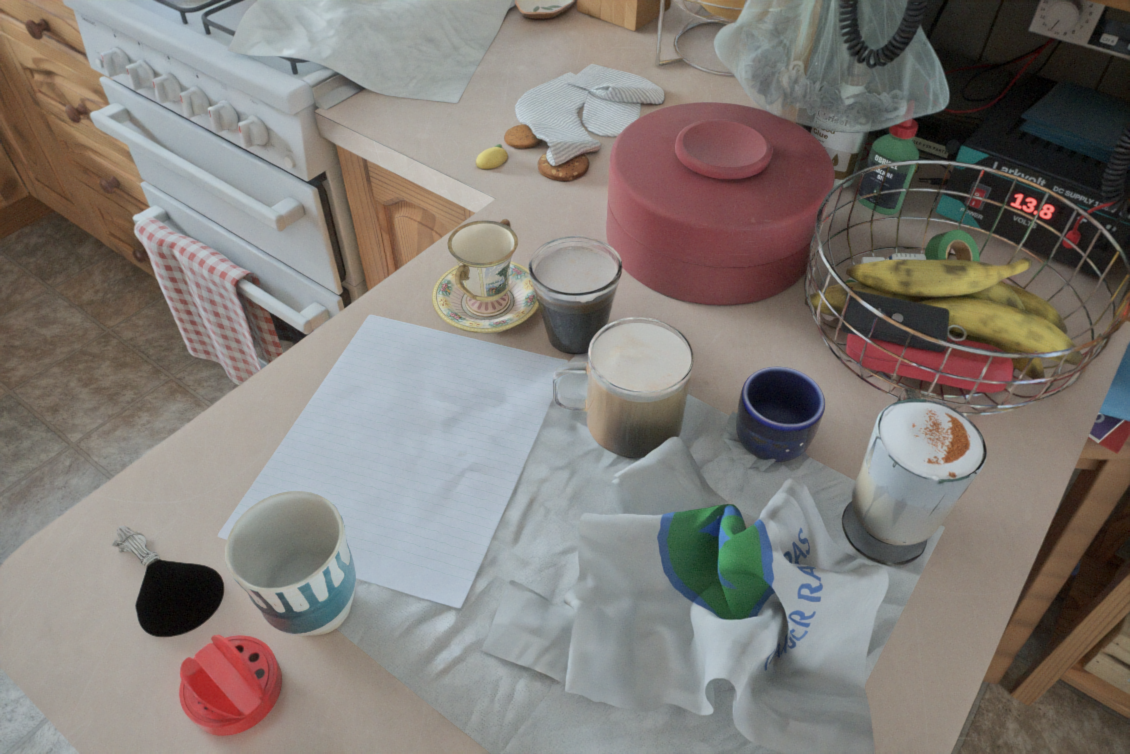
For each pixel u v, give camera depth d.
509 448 0.764
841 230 0.908
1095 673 1.393
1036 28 0.819
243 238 1.477
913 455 0.604
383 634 0.645
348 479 0.741
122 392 1.978
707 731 0.598
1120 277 0.933
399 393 0.808
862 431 0.784
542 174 1.047
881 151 0.959
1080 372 0.772
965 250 0.905
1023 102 0.990
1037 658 1.465
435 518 0.714
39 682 0.618
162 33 1.229
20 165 2.198
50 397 1.965
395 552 0.692
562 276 0.805
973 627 0.654
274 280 1.488
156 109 1.385
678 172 0.875
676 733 0.597
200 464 0.751
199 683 0.586
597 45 1.280
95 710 0.605
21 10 1.620
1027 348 0.782
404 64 1.212
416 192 1.150
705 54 1.264
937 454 0.601
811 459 0.760
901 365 0.792
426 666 0.629
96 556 0.688
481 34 1.292
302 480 0.740
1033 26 0.820
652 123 0.938
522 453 0.761
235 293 1.463
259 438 0.771
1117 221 0.863
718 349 0.853
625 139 0.916
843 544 0.702
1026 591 1.342
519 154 1.082
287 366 0.831
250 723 0.593
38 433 1.894
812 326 0.876
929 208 1.014
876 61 0.814
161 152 1.354
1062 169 0.899
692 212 0.831
